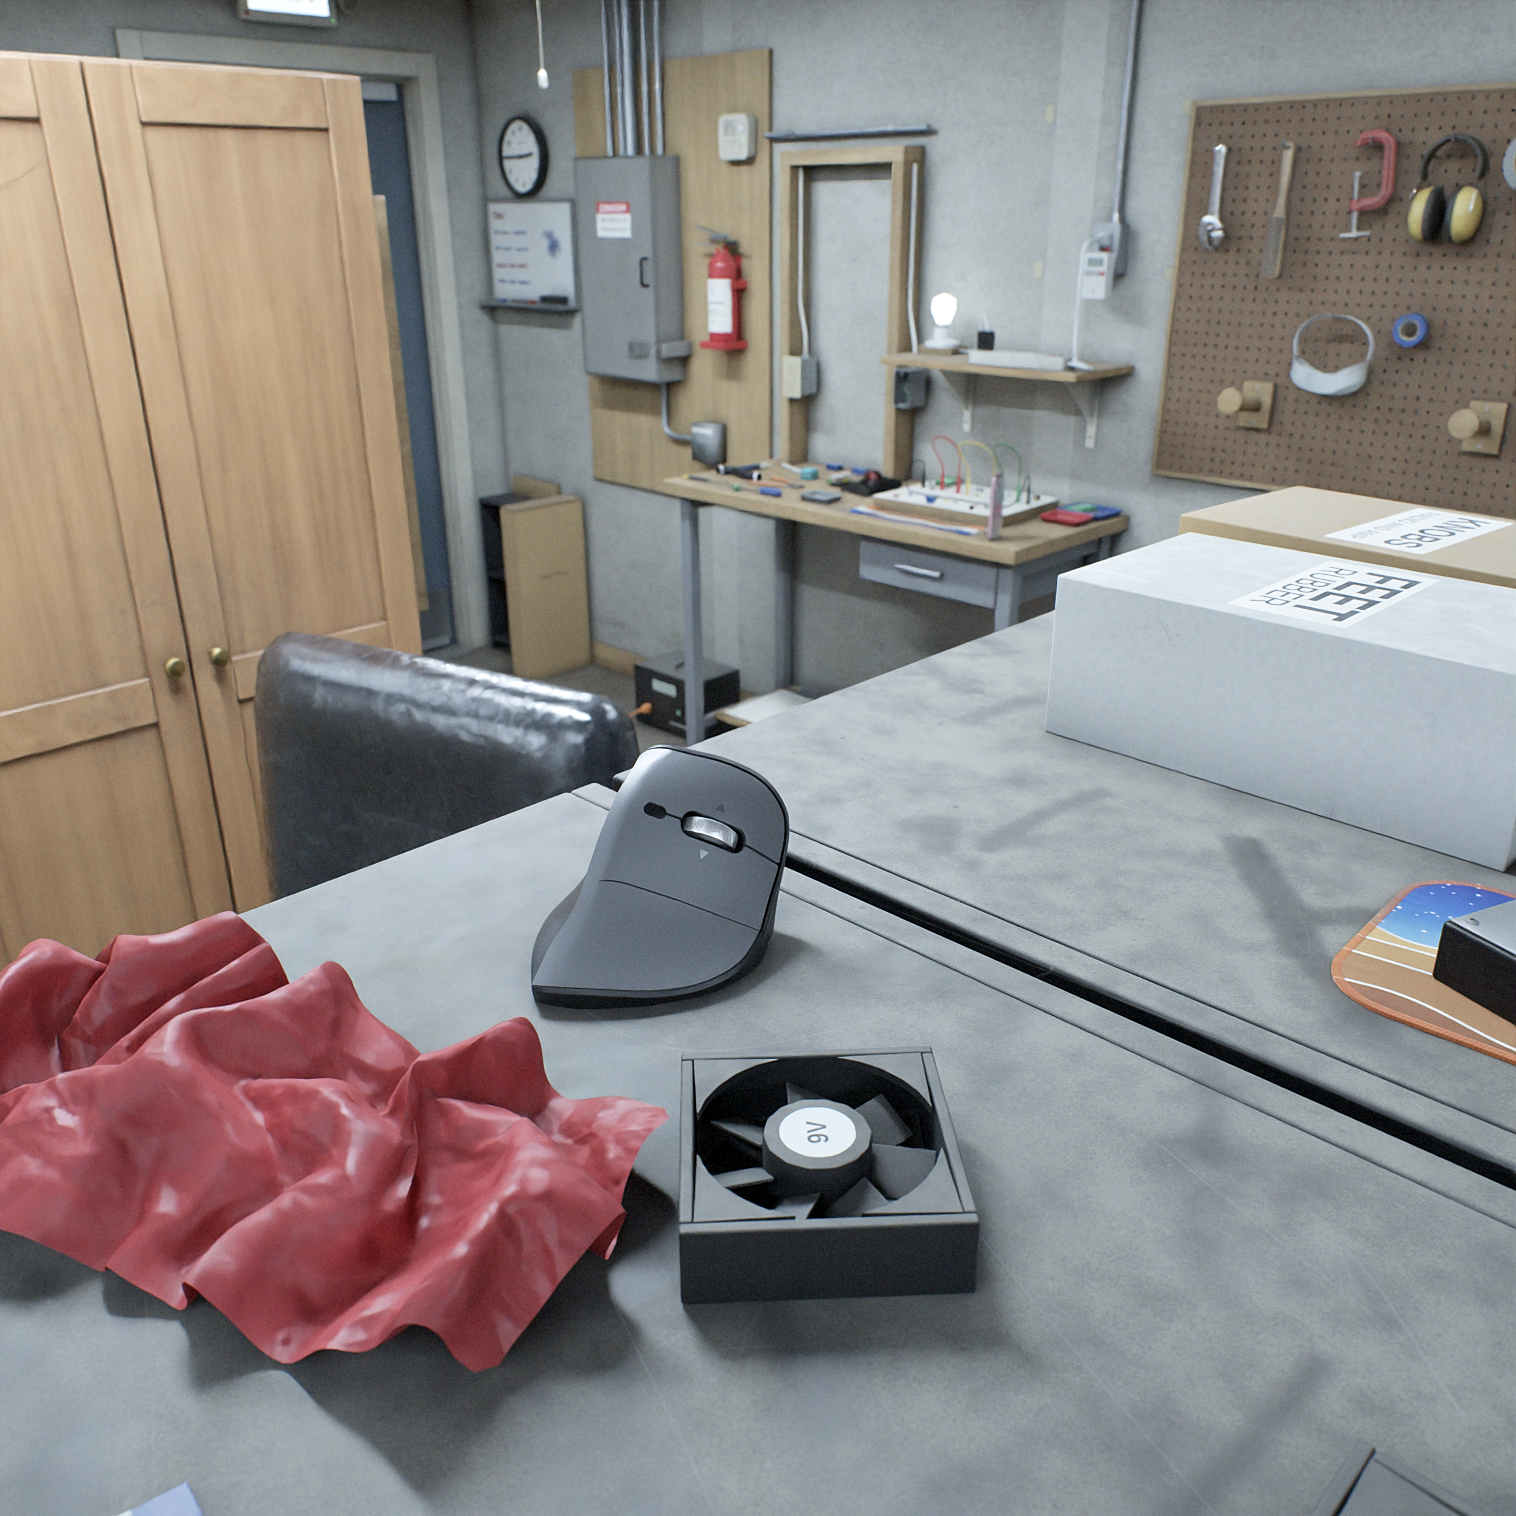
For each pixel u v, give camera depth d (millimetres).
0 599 1773
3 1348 343
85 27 3718
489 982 503
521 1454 313
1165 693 676
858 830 623
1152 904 556
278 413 1976
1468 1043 460
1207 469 3095
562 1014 483
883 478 3554
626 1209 389
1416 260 2661
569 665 4975
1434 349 2683
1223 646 645
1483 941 476
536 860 596
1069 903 557
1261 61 2783
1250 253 2886
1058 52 3089
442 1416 323
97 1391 330
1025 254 3296
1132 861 592
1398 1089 439
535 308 4717
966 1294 358
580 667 5014
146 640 1919
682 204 4046
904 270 3481
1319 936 531
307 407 2006
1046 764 695
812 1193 372
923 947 525
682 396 4285
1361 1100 436
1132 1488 304
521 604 4743
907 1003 488
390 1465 310
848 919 547
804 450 3977
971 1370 335
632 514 4660
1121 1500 301
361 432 2080
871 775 683
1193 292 3000
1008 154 3252
